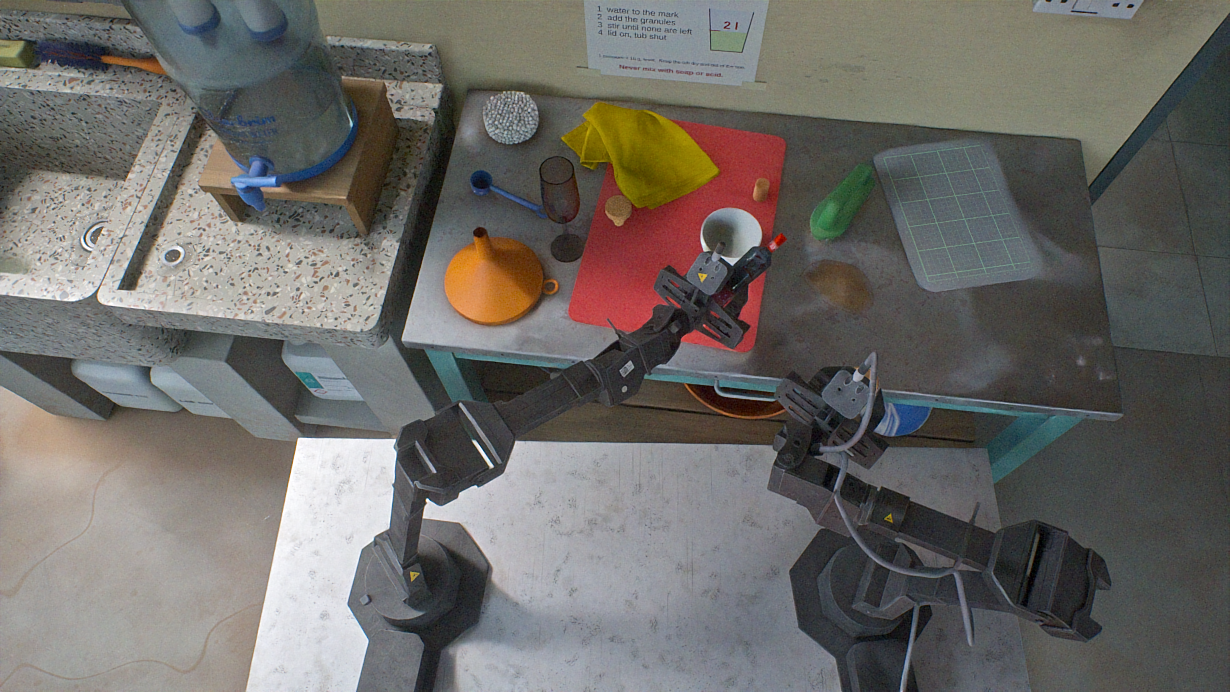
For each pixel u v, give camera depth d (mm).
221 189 1350
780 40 1400
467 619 1261
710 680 1228
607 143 1480
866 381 959
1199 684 1826
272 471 2059
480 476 954
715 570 1299
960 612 1268
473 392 1650
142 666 1860
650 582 1292
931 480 1361
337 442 1398
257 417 1944
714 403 1912
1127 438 2080
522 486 1362
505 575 1298
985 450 1383
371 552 1307
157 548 1977
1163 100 1414
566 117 1553
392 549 1098
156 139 1512
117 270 1389
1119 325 2221
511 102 1517
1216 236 2344
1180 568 1938
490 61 1524
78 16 1534
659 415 1904
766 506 1344
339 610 1277
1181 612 1894
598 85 1547
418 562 1130
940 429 1884
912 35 1358
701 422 1896
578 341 1345
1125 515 1994
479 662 1242
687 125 1537
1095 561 899
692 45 1428
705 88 1522
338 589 1291
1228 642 1865
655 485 1361
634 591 1286
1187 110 2548
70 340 1545
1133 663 1847
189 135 1527
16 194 1779
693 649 1248
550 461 1380
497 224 1448
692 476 1367
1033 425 1474
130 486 2045
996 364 1321
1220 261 2307
